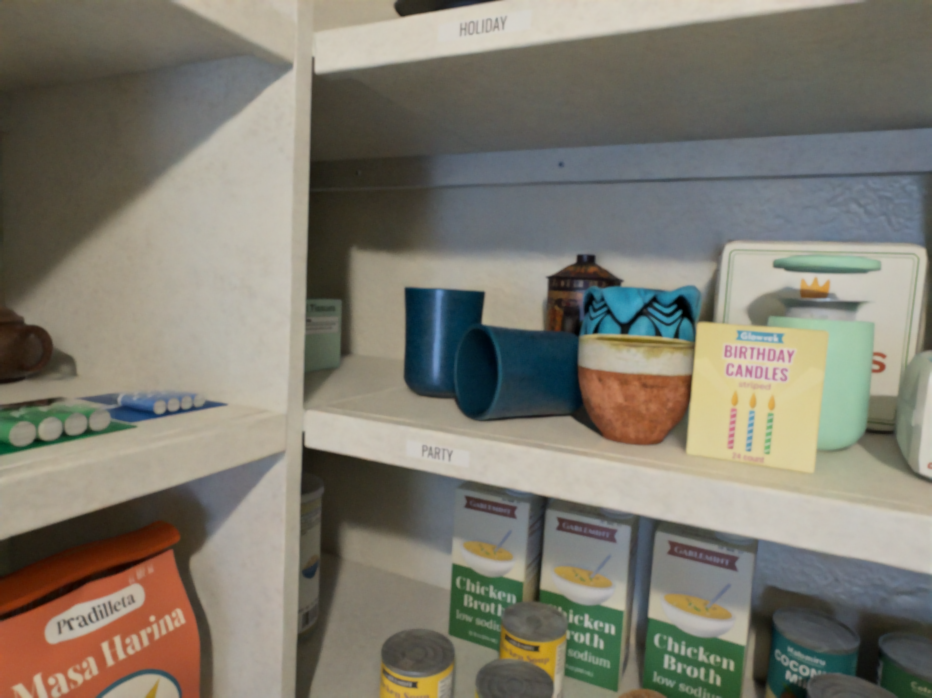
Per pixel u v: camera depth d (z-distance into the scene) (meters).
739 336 0.398
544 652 0.571
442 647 0.551
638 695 0.607
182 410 0.465
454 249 0.819
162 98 0.520
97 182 0.565
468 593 0.724
